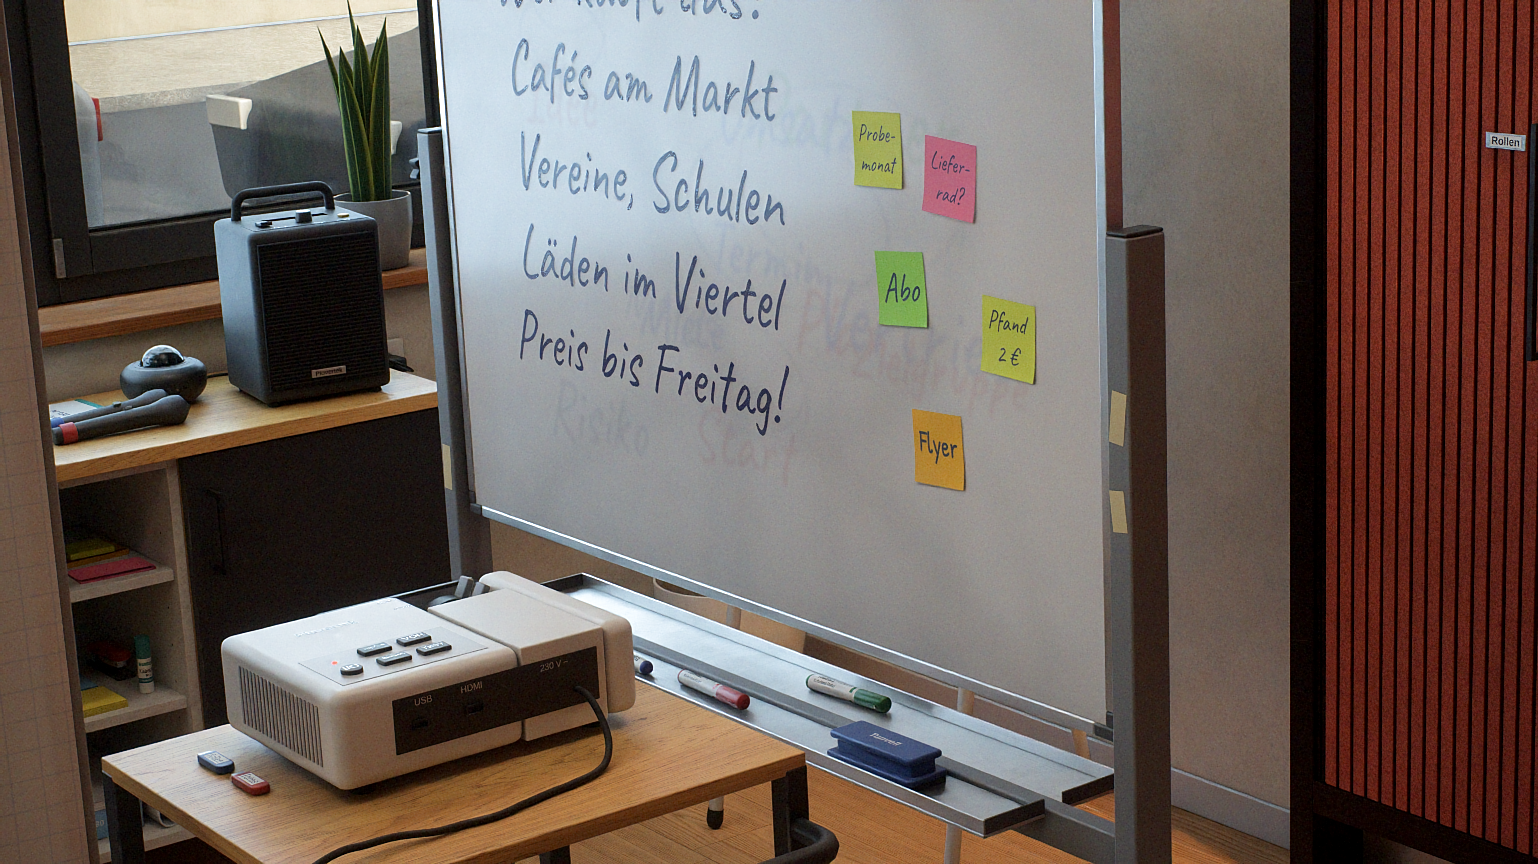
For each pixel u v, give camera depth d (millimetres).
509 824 2234
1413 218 3876
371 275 4504
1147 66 4424
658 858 4571
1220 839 4537
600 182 3123
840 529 2870
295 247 4430
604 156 3107
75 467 4179
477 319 3409
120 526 4510
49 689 2133
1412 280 3897
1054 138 2494
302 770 2381
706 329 3004
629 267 3107
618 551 3238
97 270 4818
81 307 4764
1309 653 4198
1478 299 3814
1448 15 3763
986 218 2590
